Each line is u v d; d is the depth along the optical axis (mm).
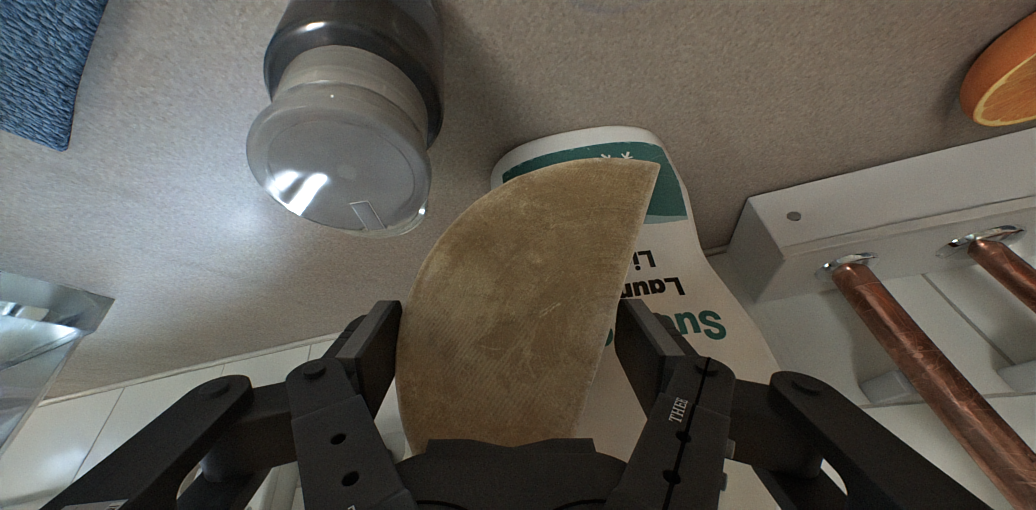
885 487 59
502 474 61
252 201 252
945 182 261
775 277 287
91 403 493
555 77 200
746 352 147
